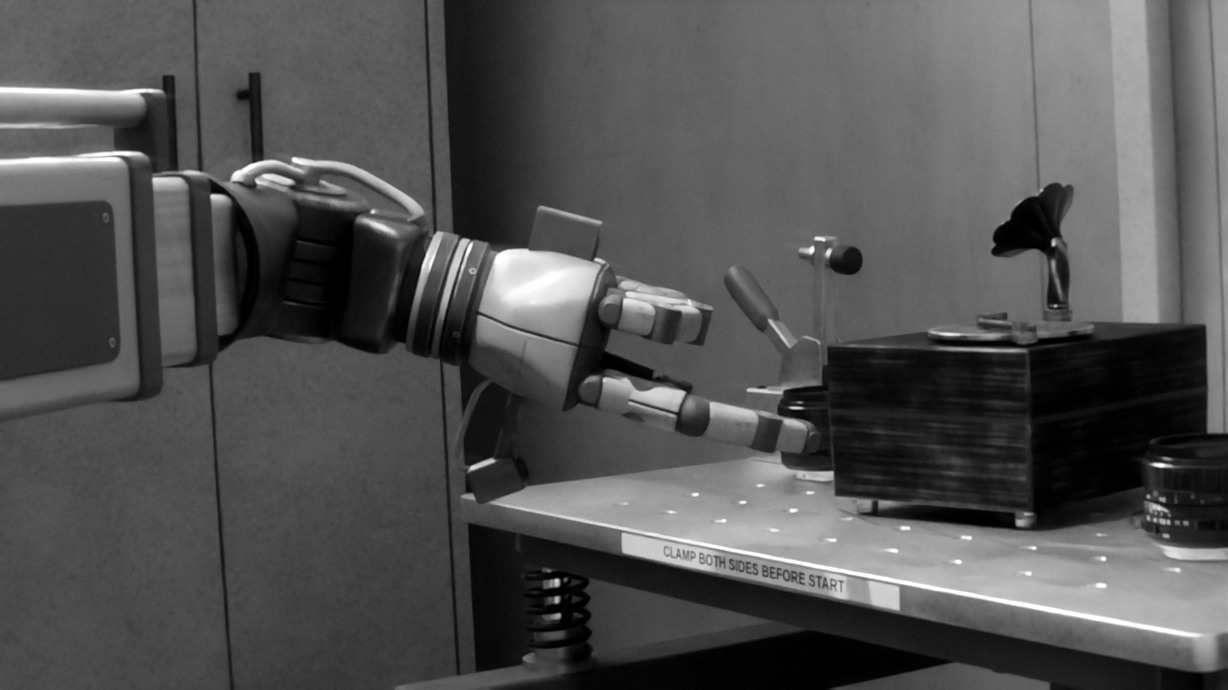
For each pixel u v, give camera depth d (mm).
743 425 1024
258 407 2247
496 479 1067
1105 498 1257
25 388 777
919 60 1912
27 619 2120
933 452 1193
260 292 959
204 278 913
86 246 814
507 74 2511
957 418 1179
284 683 2272
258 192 1001
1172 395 1239
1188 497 1031
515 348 1021
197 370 2210
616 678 1425
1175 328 1242
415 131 2331
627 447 2357
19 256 772
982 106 1848
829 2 2011
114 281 833
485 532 2635
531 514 1323
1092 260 1752
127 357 843
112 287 832
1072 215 1767
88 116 889
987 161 1849
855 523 1216
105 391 828
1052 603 961
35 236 782
